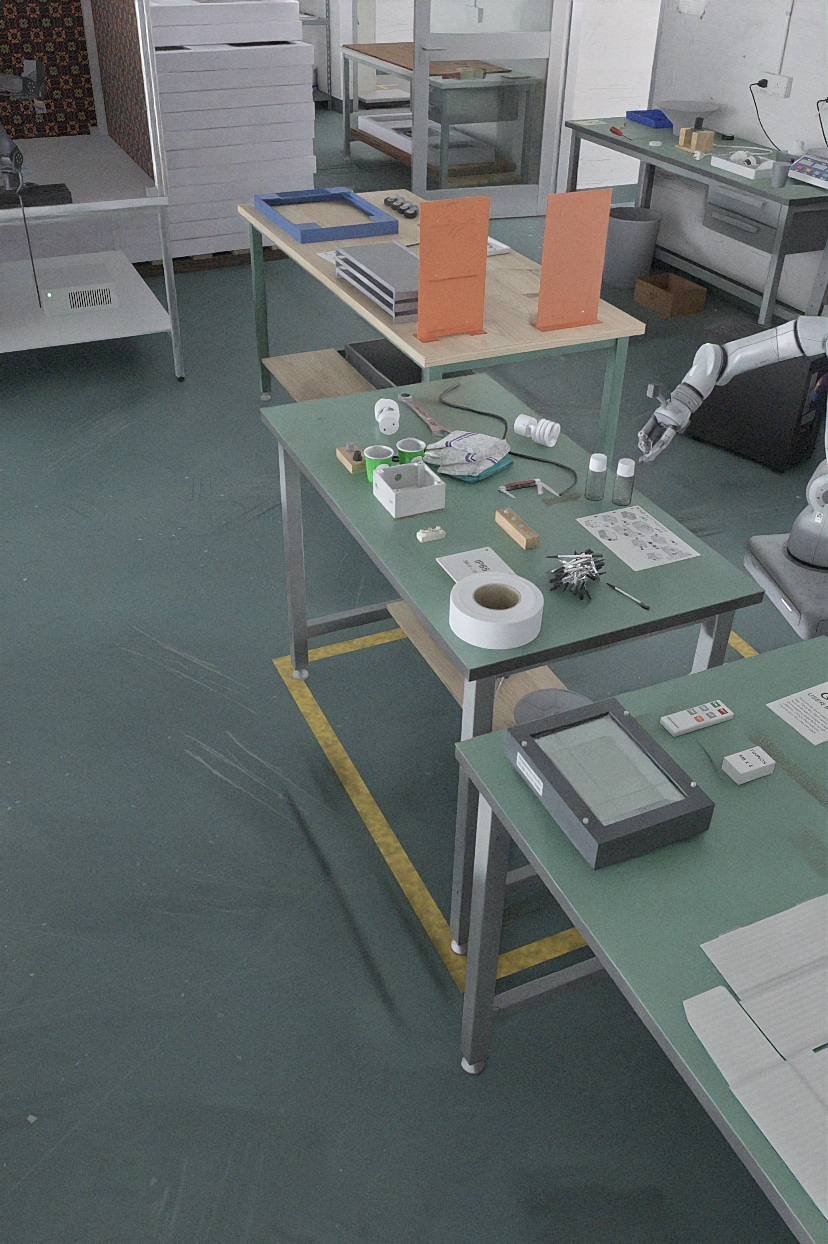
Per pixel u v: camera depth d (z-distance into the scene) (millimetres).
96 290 4643
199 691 2899
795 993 1225
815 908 1327
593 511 2152
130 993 2118
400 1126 1903
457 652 1755
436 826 2504
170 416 4344
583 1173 1839
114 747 2709
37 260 5277
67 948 2203
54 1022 2061
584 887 1353
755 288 5434
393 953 2208
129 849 2429
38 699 2859
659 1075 1992
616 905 1330
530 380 4715
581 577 1912
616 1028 2072
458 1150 1868
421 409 2524
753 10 5023
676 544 2050
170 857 2411
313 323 5261
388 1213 1778
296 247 3619
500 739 1581
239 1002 2106
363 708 2852
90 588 3302
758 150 5060
